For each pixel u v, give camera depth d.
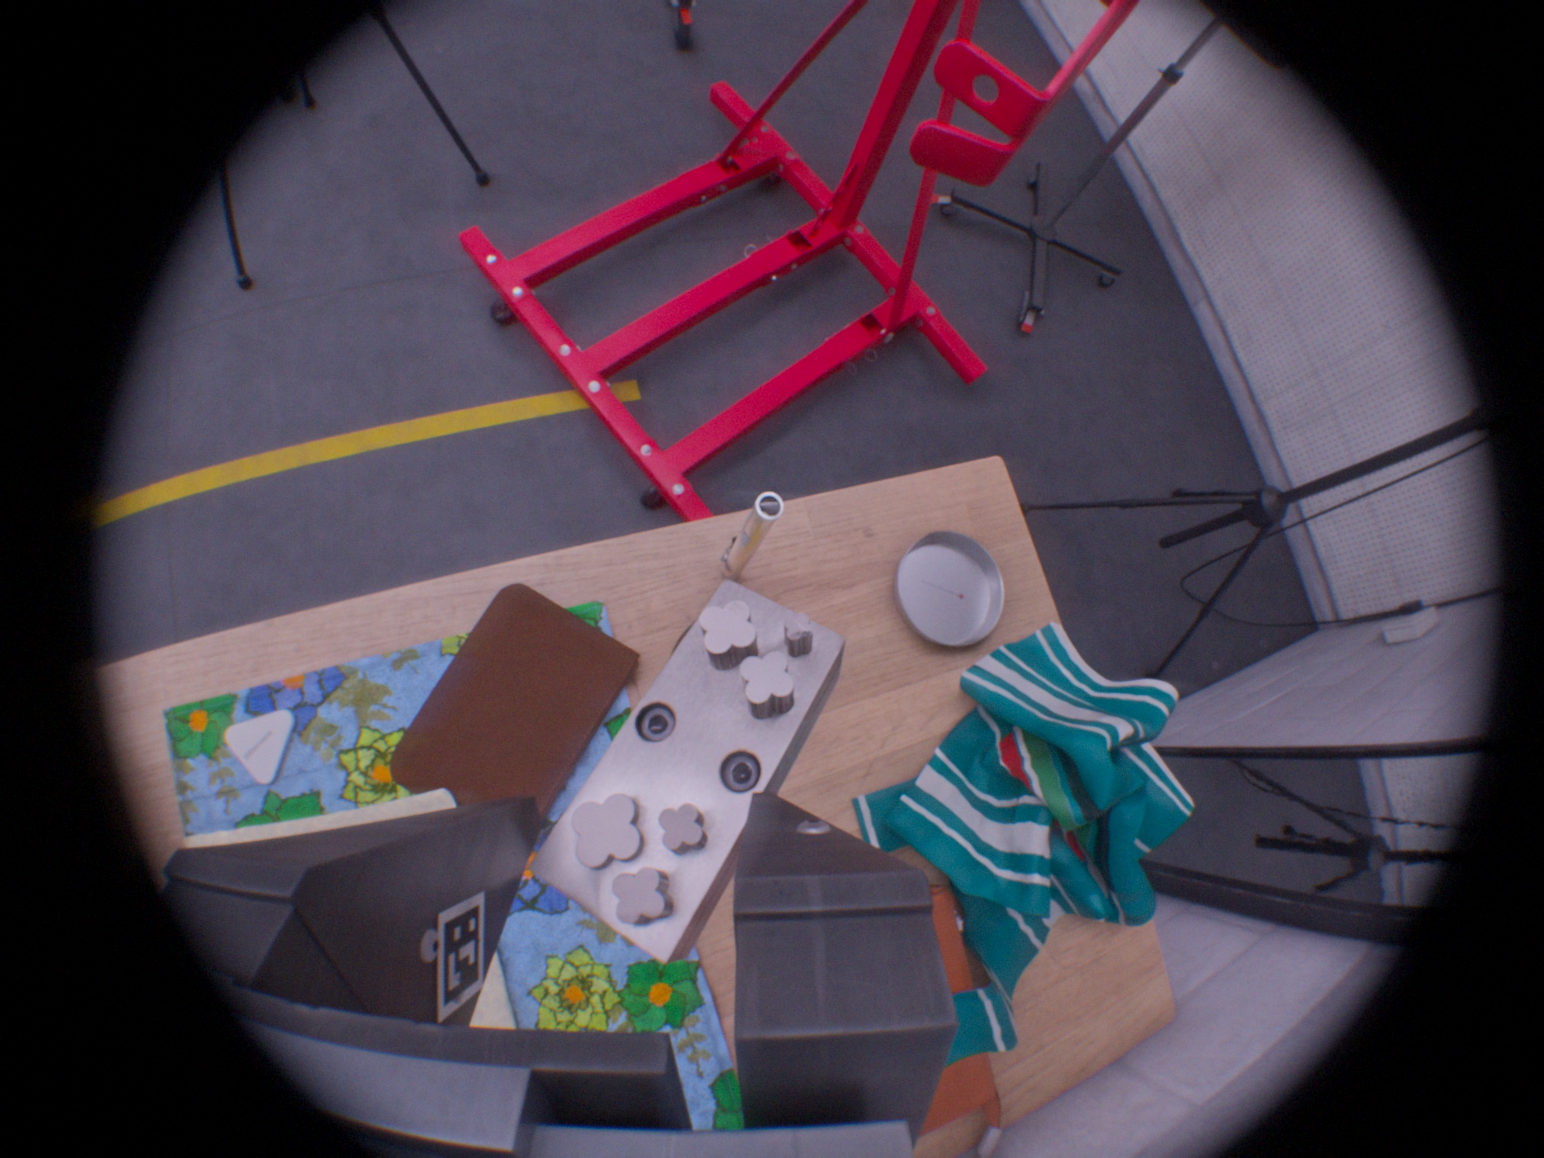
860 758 0.443
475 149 1.453
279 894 0.070
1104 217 1.974
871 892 0.076
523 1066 0.055
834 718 0.444
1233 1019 0.428
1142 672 1.597
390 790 0.360
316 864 0.077
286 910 0.071
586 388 1.252
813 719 0.200
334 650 0.372
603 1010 0.362
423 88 1.147
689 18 1.592
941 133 0.440
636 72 1.631
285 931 0.069
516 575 0.411
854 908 0.074
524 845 0.153
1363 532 1.598
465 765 0.366
